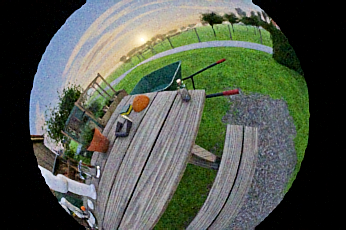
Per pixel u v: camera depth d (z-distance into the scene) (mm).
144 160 296
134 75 4010
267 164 389
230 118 922
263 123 643
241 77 1155
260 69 994
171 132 318
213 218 191
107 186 275
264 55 1076
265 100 734
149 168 269
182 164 236
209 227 145
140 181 249
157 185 221
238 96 1017
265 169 377
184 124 314
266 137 547
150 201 189
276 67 710
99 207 184
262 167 417
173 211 561
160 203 177
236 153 382
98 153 462
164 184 217
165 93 472
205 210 254
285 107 439
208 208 257
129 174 282
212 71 1576
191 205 555
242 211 227
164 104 423
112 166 341
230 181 307
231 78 1251
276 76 681
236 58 1497
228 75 1321
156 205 175
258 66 1053
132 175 275
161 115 390
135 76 3772
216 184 337
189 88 1562
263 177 341
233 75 1266
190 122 307
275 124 514
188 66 2098
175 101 402
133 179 262
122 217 152
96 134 370
